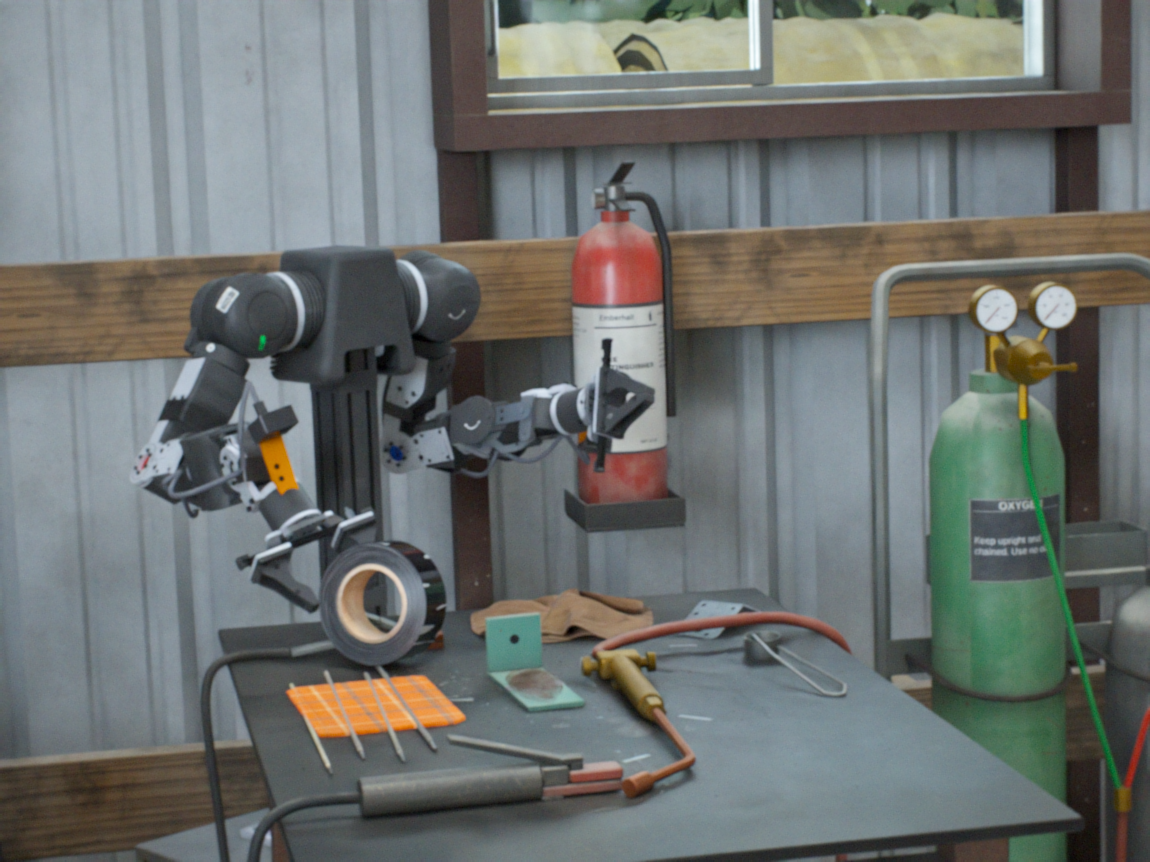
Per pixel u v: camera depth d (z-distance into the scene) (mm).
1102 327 3959
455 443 3263
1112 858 3416
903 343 3894
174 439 2941
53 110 3585
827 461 3894
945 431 3276
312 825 2156
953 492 3255
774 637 2722
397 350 3210
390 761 2349
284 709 2556
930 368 3914
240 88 3633
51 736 3704
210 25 3612
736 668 2664
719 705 2513
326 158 3672
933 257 3674
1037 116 3678
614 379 3141
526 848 2072
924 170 3868
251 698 2606
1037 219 3699
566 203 3759
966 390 3960
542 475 3805
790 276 3633
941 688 3319
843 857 2851
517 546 3811
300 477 3729
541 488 3806
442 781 2178
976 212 3918
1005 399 3255
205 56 3616
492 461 3268
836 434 3891
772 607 2956
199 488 2794
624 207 3410
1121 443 3992
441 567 3791
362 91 3680
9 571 3675
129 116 3609
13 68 3564
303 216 3676
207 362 2999
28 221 3597
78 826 3528
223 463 2814
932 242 3671
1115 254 3557
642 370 3465
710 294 3612
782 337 3886
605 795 2216
